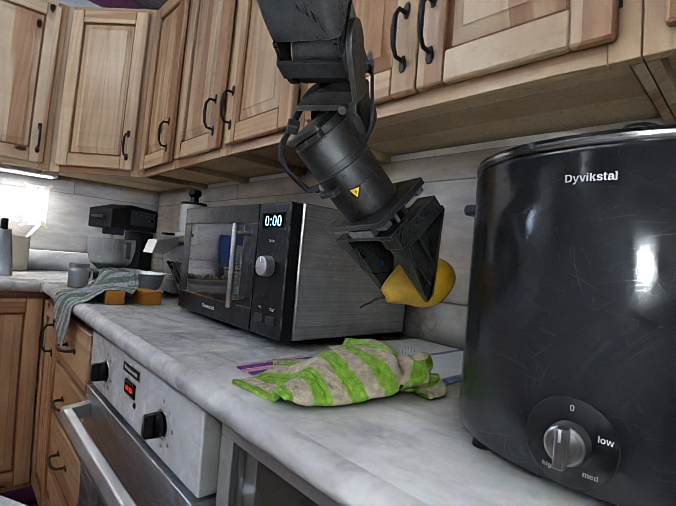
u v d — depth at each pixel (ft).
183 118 4.862
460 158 3.357
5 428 4.972
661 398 0.973
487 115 2.674
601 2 1.718
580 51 1.834
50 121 6.020
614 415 1.025
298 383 1.651
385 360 1.881
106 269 4.438
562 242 1.146
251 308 2.961
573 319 1.108
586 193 1.109
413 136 3.257
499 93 2.158
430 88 2.380
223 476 1.928
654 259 0.999
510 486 1.167
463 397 1.493
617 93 2.171
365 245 1.567
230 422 1.638
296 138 1.257
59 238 6.993
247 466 1.930
